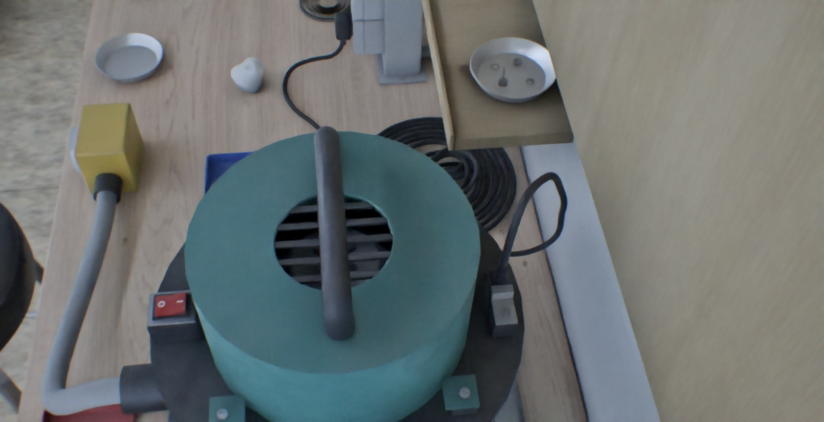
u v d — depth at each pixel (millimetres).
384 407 701
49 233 2291
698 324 664
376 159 764
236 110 1351
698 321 664
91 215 1217
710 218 630
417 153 769
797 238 513
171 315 756
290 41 1454
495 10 1148
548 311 1141
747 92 561
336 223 656
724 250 611
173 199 1239
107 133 1193
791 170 514
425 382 709
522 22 1135
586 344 1039
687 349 689
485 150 1310
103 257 1140
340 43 1383
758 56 544
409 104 1370
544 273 1178
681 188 678
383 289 680
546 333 1121
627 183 802
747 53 558
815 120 485
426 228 718
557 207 1130
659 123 714
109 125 1203
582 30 909
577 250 1049
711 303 638
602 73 853
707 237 637
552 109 1038
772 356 552
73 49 2733
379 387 668
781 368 542
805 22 488
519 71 1074
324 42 1455
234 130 1325
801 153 502
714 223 624
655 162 729
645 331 782
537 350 1105
